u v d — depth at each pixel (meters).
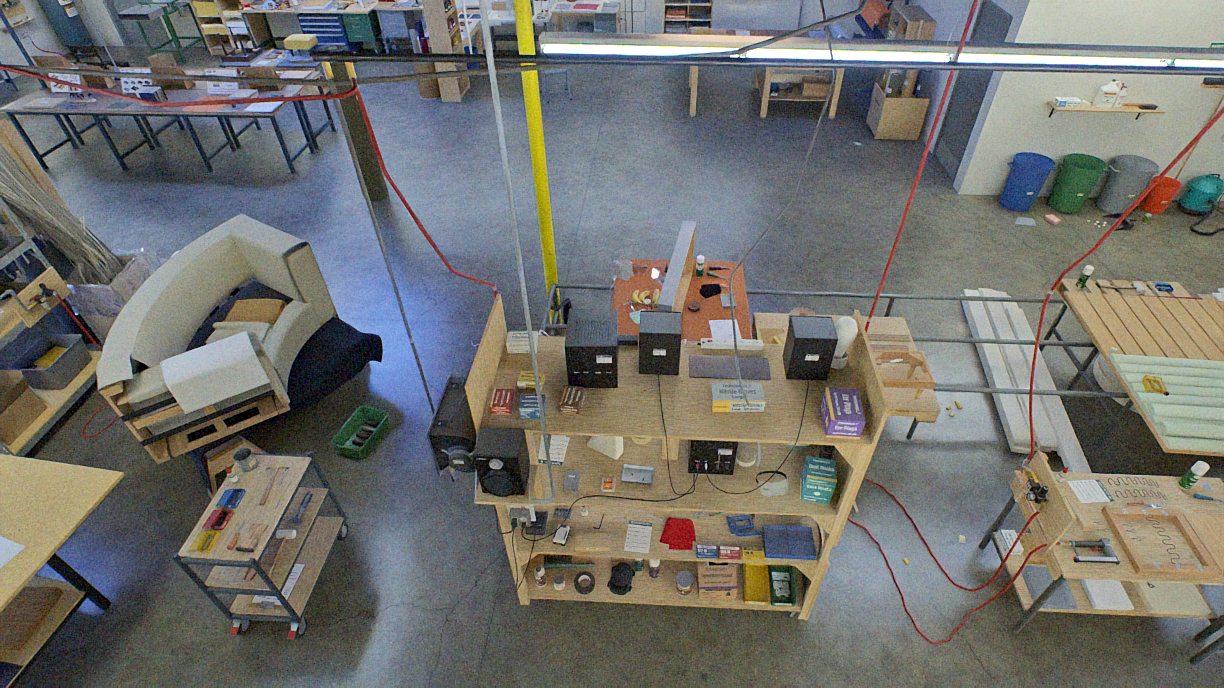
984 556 4.454
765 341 5.018
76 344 5.505
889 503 4.780
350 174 8.711
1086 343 5.208
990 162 7.941
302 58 10.404
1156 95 7.295
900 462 5.062
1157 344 4.913
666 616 4.149
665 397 3.093
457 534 4.600
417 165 8.899
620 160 8.987
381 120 10.054
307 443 5.226
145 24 12.742
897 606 4.191
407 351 6.050
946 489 4.870
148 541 4.561
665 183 8.483
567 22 12.163
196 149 9.318
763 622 4.117
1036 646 3.993
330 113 9.613
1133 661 3.921
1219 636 4.030
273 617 3.959
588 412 3.023
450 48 10.041
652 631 4.077
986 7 7.720
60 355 5.354
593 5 11.629
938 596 4.240
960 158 8.204
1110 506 3.820
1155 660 3.924
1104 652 3.963
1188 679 3.840
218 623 4.120
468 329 6.285
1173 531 3.692
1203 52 3.596
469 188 8.403
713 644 4.014
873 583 4.310
